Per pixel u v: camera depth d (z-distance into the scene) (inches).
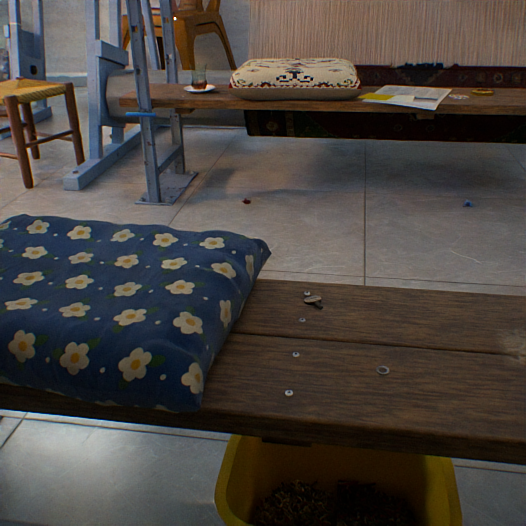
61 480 34.97
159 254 25.99
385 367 22.77
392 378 22.25
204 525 32.00
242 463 30.96
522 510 32.56
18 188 81.56
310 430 20.53
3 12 145.54
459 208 72.46
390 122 79.31
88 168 82.92
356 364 23.06
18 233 28.15
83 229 28.51
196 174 85.41
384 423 20.08
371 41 77.33
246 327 25.57
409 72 76.92
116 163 91.25
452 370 22.62
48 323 20.98
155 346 19.59
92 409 21.80
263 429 20.87
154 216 71.67
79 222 29.09
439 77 76.49
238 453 30.48
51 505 33.35
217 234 27.65
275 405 20.99
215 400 21.28
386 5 76.46
